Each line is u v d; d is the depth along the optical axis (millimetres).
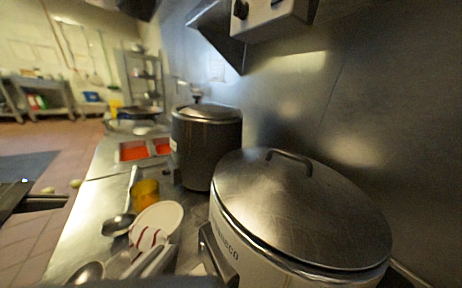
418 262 386
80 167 2012
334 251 205
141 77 2315
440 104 326
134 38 4021
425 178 353
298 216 237
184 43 1458
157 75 2896
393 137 378
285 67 585
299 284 203
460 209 329
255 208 247
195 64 1313
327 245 210
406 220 386
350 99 433
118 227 400
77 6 3393
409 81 351
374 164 412
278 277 210
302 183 297
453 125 319
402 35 353
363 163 429
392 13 362
